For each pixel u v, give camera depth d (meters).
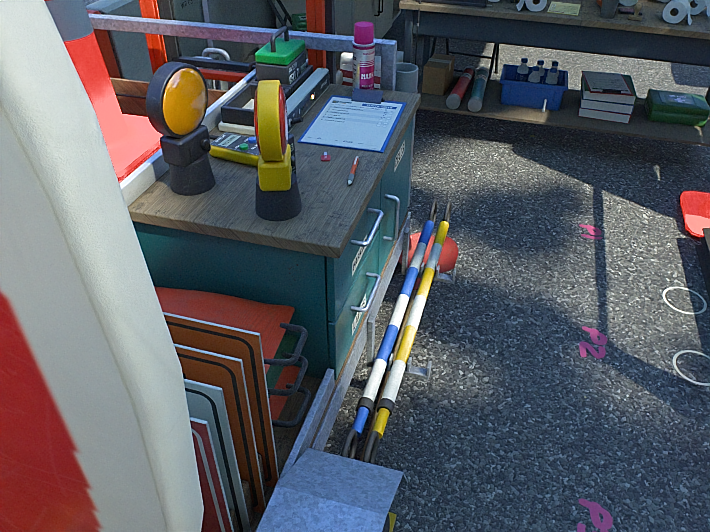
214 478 0.943
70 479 0.093
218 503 0.989
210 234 1.302
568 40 3.005
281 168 1.221
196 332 1.040
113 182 0.062
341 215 1.315
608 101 3.267
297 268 1.316
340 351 1.489
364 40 1.725
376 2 4.462
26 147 0.054
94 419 0.079
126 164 1.821
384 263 1.859
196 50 3.761
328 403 1.463
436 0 3.077
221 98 1.688
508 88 3.398
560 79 3.526
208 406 0.940
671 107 3.246
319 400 1.386
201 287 1.439
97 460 0.086
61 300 0.066
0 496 0.106
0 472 0.099
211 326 1.019
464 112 3.392
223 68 2.204
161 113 1.229
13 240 0.062
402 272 2.179
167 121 1.247
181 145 1.297
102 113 1.830
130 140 1.930
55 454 0.089
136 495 0.089
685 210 2.890
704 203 2.927
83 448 0.085
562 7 3.048
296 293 1.361
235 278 1.388
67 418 0.081
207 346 1.054
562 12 2.976
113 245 0.063
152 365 0.072
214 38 1.931
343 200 1.363
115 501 0.093
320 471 1.197
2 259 0.064
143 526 0.095
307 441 1.332
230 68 2.196
